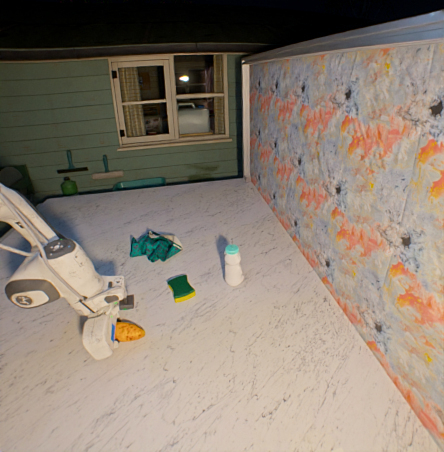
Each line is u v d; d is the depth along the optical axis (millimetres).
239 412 496
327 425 473
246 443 448
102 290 559
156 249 941
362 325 652
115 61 1794
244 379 562
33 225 535
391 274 538
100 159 2013
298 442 449
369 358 601
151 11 2667
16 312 710
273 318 731
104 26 2039
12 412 496
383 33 447
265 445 446
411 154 461
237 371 580
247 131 1623
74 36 1763
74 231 1133
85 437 456
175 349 630
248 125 1611
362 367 580
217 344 649
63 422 477
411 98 444
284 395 527
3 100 1663
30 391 526
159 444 446
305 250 984
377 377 556
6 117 1703
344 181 692
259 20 2653
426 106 415
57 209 1328
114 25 2081
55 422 478
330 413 492
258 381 558
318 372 575
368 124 572
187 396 523
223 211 1339
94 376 554
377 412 491
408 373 496
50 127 1815
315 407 503
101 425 471
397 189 506
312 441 450
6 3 2489
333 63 672
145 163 2134
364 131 588
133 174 2136
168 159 2179
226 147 2287
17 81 1649
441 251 411
